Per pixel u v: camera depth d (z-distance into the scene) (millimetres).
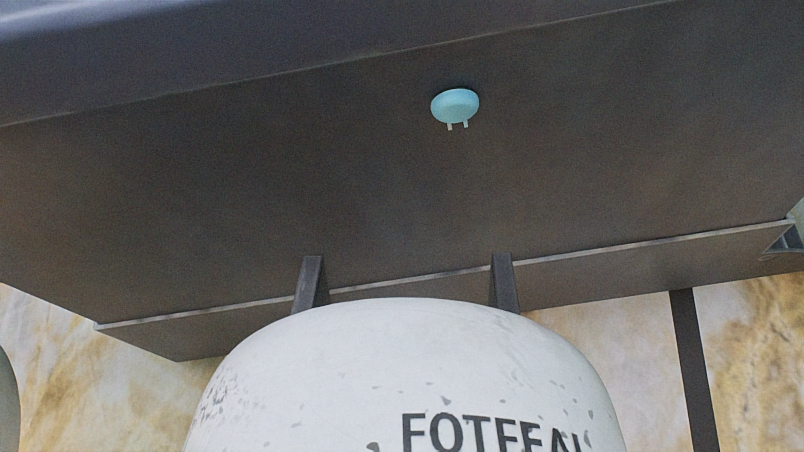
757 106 201
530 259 308
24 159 183
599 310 383
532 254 304
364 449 81
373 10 142
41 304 442
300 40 148
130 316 322
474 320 101
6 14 136
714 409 351
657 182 245
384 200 233
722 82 186
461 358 93
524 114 190
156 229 234
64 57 144
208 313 324
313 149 195
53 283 271
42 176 192
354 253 277
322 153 198
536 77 174
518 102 184
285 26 143
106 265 260
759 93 194
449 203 241
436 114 178
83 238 234
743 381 355
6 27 136
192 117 173
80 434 400
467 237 275
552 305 383
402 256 287
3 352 144
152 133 178
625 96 187
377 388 89
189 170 199
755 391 352
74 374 417
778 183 258
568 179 234
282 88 166
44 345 429
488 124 193
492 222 263
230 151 191
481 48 160
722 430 346
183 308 320
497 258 132
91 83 154
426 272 310
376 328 98
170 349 379
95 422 402
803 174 253
